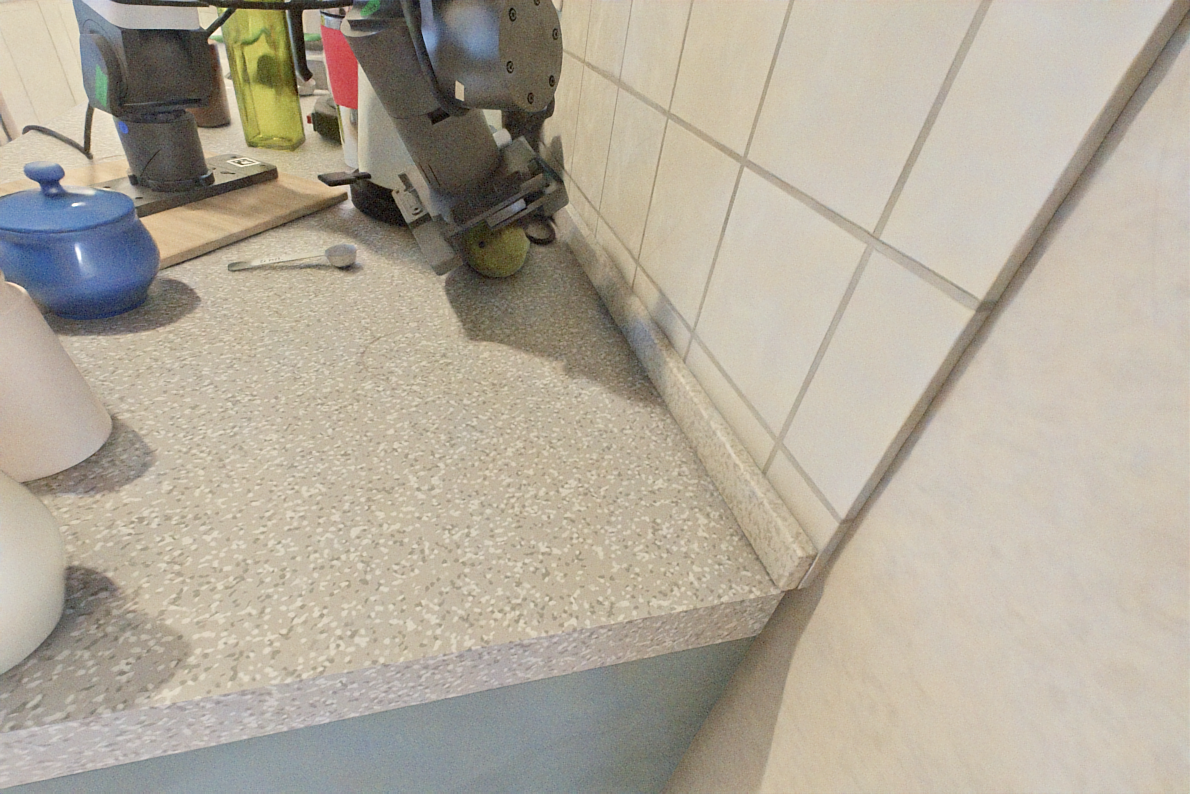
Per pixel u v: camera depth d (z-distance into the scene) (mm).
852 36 227
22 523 195
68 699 203
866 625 250
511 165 383
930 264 200
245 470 297
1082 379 164
